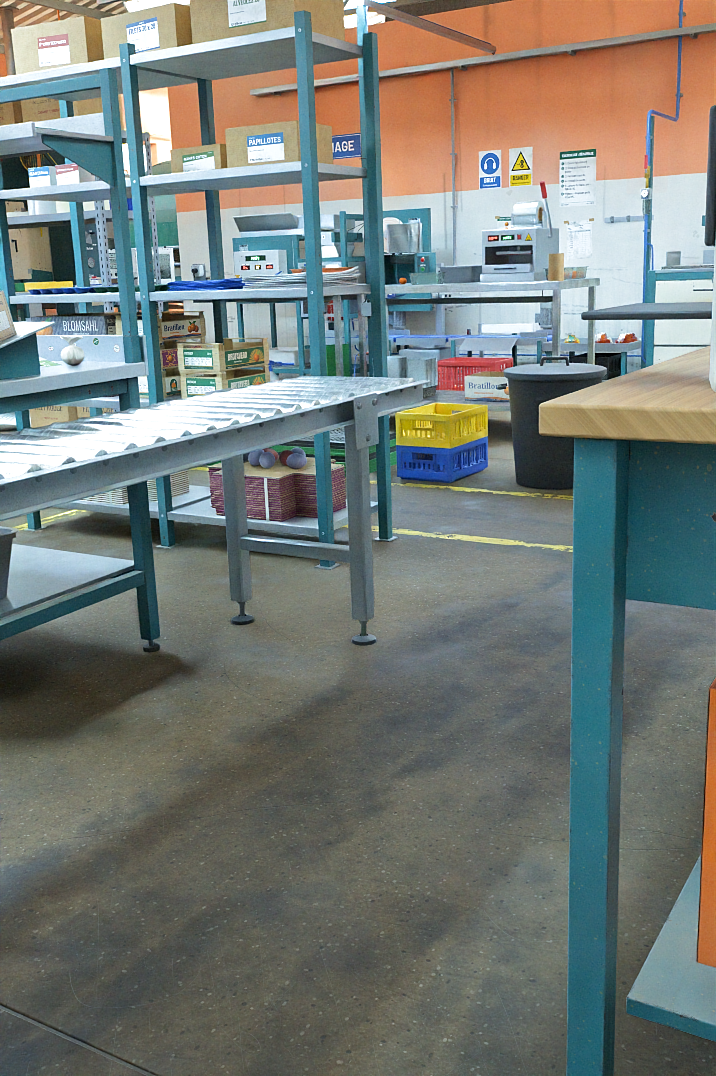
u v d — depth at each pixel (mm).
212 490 4124
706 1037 1075
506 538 4078
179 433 2284
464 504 4676
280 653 2951
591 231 8528
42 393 2569
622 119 8215
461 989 1560
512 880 1829
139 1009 1544
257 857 1932
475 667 2795
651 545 989
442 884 1825
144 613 2974
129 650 3021
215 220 4188
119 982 1605
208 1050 1458
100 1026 1512
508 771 2220
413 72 8891
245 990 1576
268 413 2572
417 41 8907
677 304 1111
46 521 4658
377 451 4046
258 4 3476
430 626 3123
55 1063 1445
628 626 3059
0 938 1723
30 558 3066
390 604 3340
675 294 7337
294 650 2970
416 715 2512
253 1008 1537
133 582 2908
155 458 2204
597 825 1039
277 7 3445
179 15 3684
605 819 1033
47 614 2649
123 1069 1429
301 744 2383
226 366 3937
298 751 2349
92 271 11051
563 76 8368
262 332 10367
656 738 2345
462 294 9216
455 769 2237
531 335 8254
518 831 1985
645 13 7960
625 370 7811
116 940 1706
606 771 1020
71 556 3071
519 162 8697
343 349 7223
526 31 8434
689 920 1236
